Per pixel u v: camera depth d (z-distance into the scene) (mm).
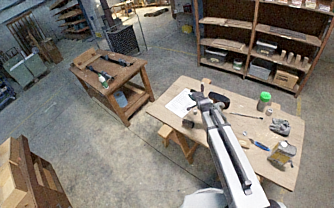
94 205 1342
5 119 3041
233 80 2333
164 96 1360
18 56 5331
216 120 530
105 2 2619
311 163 1132
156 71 2961
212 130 527
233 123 1008
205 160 1518
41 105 3045
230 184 346
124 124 2063
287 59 1606
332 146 1148
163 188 1390
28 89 4005
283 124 882
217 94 1125
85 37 6270
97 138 2026
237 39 2211
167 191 1360
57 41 8423
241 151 422
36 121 2634
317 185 963
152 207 1266
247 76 2335
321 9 967
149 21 6067
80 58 2213
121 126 2107
